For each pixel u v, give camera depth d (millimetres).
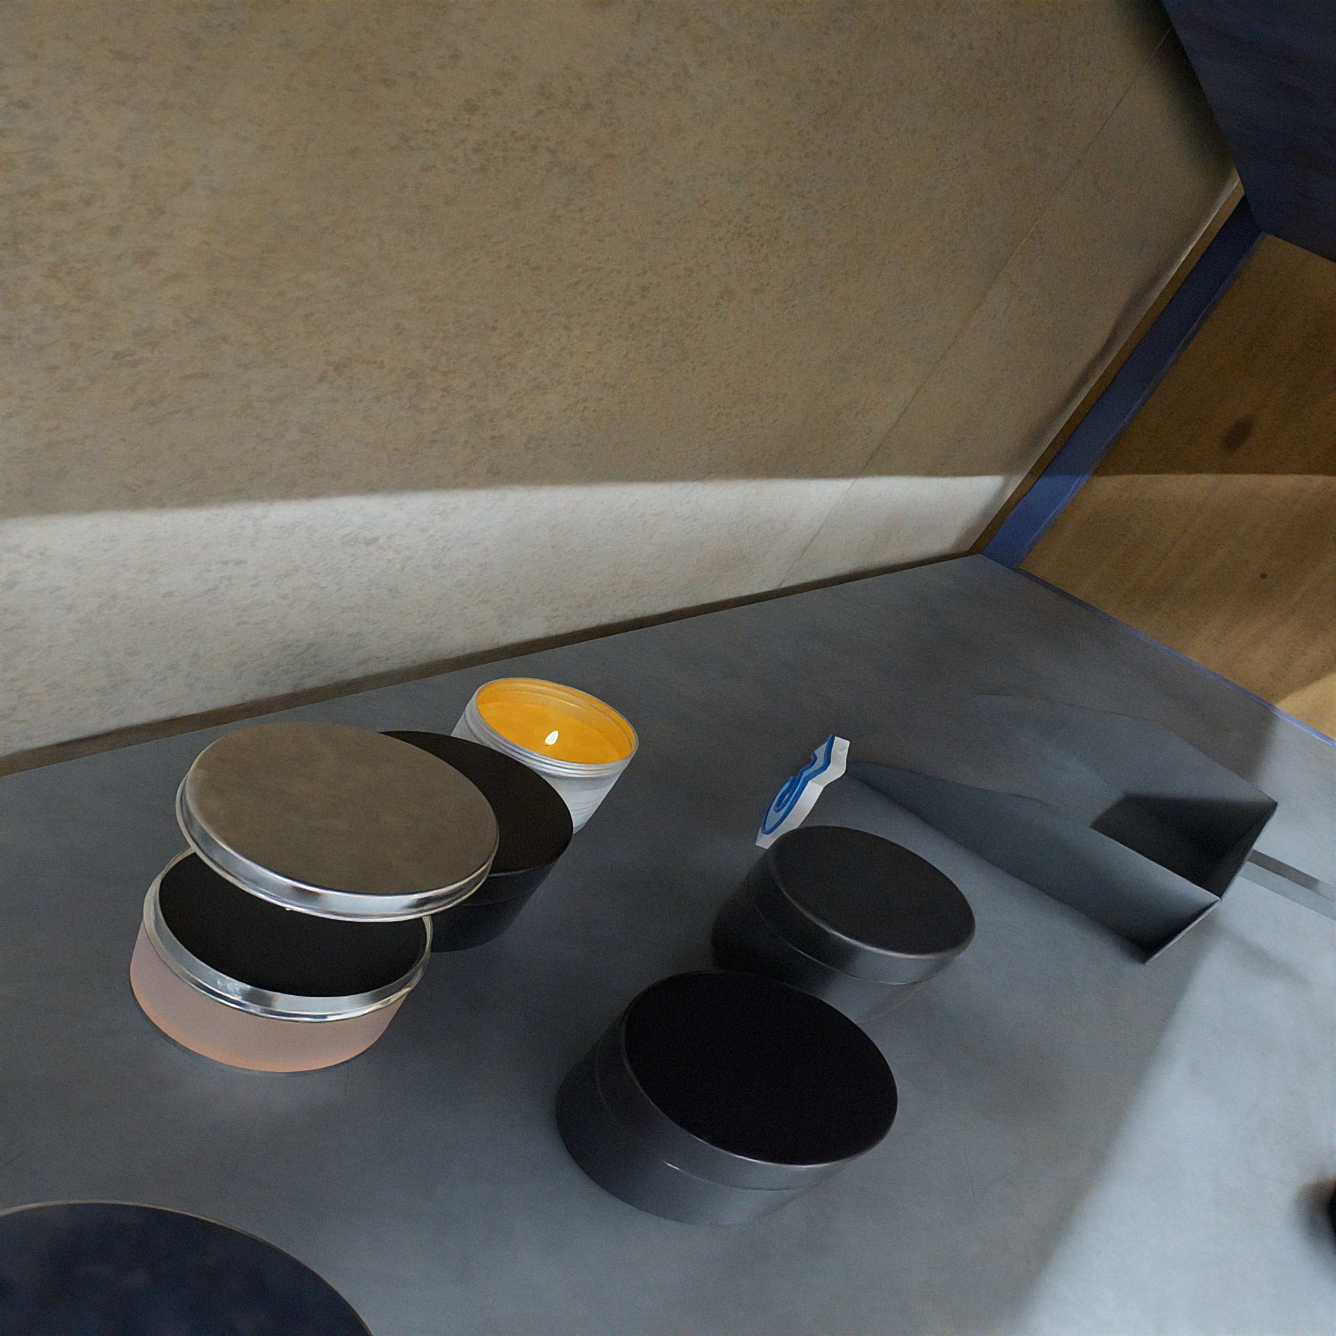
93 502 337
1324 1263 334
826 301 604
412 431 434
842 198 530
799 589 966
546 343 454
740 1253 276
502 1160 281
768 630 744
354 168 311
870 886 378
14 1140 223
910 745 648
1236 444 1143
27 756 400
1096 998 468
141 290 290
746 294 538
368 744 290
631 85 364
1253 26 430
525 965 363
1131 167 791
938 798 549
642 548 670
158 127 249
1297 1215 359
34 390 287
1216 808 671
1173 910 505
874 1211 307
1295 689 1168
